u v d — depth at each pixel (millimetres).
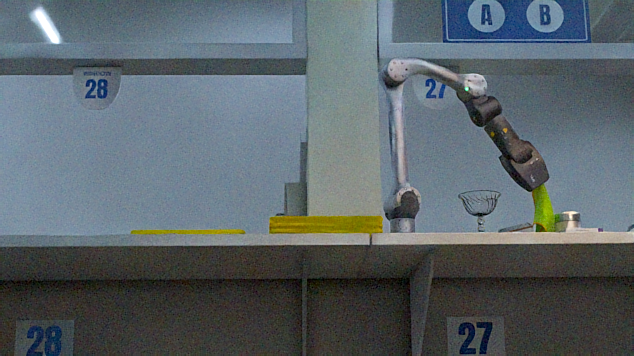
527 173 2690
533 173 2693
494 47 3576
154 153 6501
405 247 2411
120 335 2822
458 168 6534
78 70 3590
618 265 2707
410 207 2560
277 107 6597
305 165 3816
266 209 6434
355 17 3604
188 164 6490
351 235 2378
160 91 6601
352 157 3481
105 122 6540
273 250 2431
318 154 3480
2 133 6504
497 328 2855
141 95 6591
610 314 2874
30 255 2462
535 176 2694
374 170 3473
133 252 2437
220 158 6505
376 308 2860
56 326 2822
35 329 2818
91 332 2822
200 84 6620
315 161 3474
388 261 2605
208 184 6462
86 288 2850
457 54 3566
